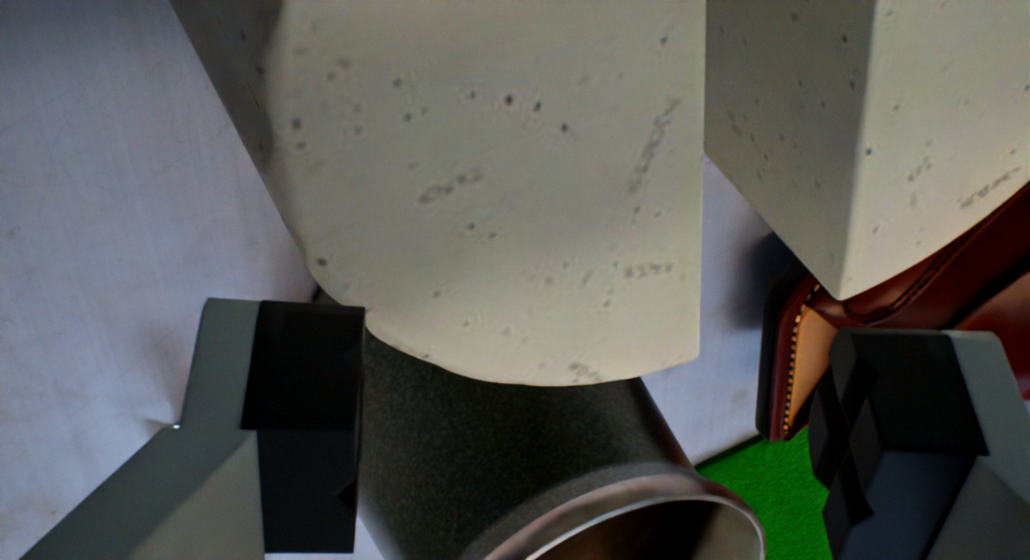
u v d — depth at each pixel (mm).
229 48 167
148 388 346
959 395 126
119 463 359
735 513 301
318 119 161
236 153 313
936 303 388
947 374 128
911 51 198
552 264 194
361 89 161
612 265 200
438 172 174
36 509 357
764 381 416
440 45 162
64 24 275
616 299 205
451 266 186
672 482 282
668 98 183
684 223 201
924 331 133
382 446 310
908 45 197
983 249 385
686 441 464
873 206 217
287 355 122
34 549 105
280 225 331
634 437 299
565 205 188
